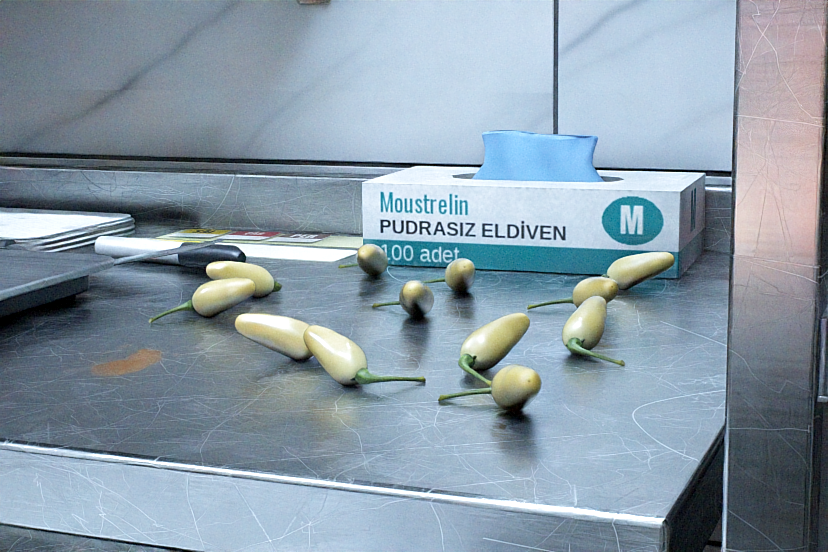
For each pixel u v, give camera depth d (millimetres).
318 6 1184
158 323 830
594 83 1107
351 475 547
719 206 1049
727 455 400
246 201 1197
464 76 1146
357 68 1180
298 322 731
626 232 954
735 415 397
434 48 1152
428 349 756
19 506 600
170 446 588
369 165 1193
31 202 1280
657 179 1009
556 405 642
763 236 386
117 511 582
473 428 608
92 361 738
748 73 380
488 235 988
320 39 1188
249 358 741
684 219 959
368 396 662
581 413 629
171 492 570
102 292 929
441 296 901
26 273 866
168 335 798
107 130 1282
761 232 386
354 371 673
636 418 620
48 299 872
